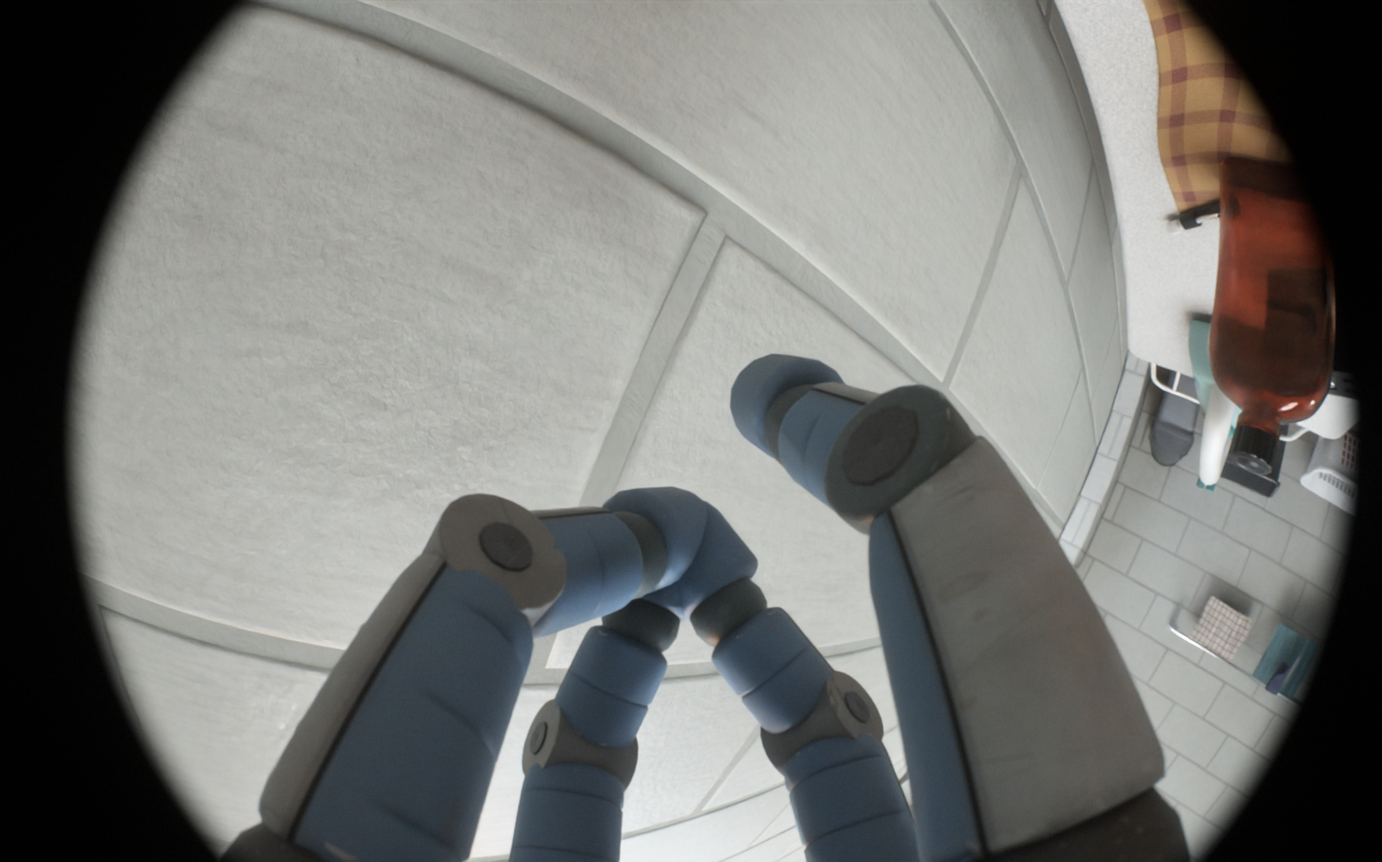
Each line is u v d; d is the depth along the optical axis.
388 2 0.074
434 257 0.118
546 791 0.073
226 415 0.091
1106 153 0.231
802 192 0.184
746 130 0.159
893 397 0.061
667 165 0.150
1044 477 0.610
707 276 0.176
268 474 0.105
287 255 0.090
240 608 0.105
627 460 0.186
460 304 0.128
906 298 0.250
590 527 0.079
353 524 0.128
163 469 0.078
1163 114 0.153
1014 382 0.395
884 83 0.185
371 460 0.126
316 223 0.092
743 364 0.201
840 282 0.216
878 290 0.233
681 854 0.400
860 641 0.391
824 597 0.314
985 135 0.246
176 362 0.075
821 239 0.200
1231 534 1.336
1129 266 0.331
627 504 0.102
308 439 0.111
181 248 0.065
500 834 0.225
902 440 0.054
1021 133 0.277
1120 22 0.117
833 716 0.083
